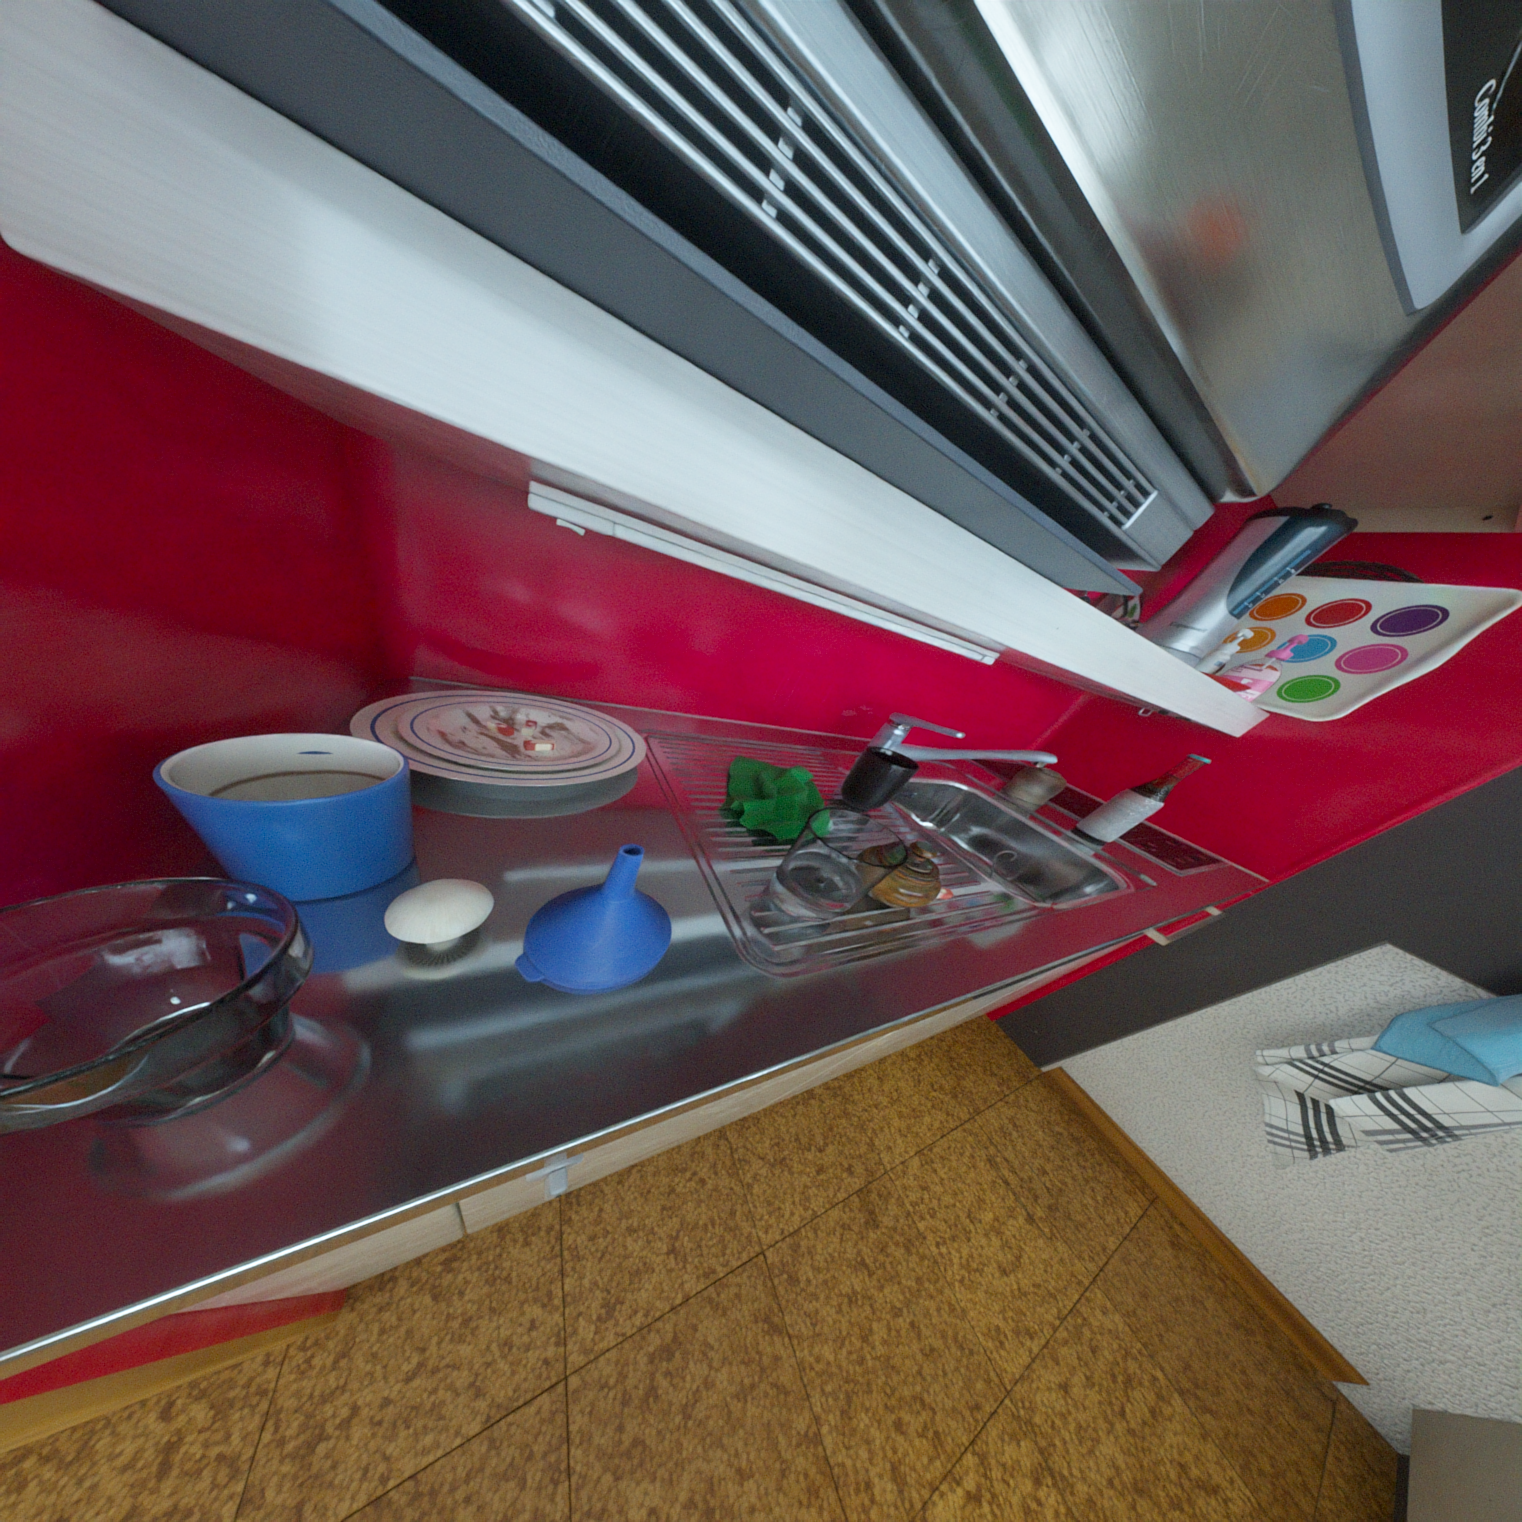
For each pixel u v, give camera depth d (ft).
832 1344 1.994
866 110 0.390
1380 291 0.628
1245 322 0.593
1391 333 0.686
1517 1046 1.693
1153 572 2.780
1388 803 2.345
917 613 1.280
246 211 0.430
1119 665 1.653
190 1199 0.408
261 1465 1.403
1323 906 2.525
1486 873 2.110
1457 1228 2.124
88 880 0.537
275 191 0.427
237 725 0.795
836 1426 1.794
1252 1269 2.664
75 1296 0.349
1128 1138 3.224
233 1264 0.383
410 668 1.661
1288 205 0.509
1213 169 0.461
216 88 0.385
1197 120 0.429
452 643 1.655
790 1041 0.739
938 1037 3.784
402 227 0.465
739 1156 2.555
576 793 1.267
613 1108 0.575
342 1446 1.468
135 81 0.372
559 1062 0.606
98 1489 1.306
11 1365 0.331
